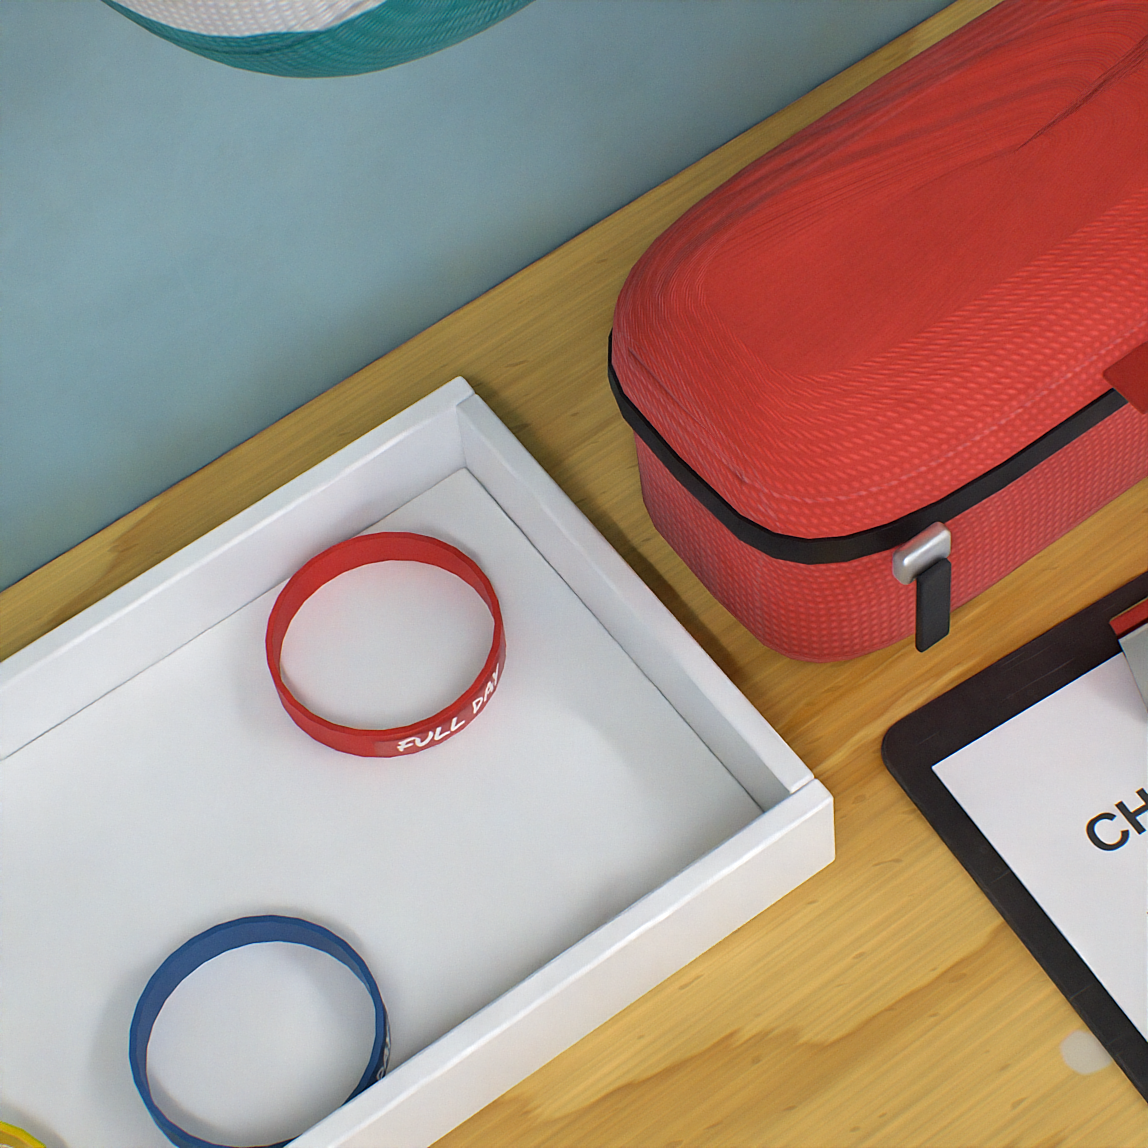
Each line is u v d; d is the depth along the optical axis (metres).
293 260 0.831
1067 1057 0.745
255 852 0.788
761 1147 0.739
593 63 0.852
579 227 0.903
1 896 0.787
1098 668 0.799
